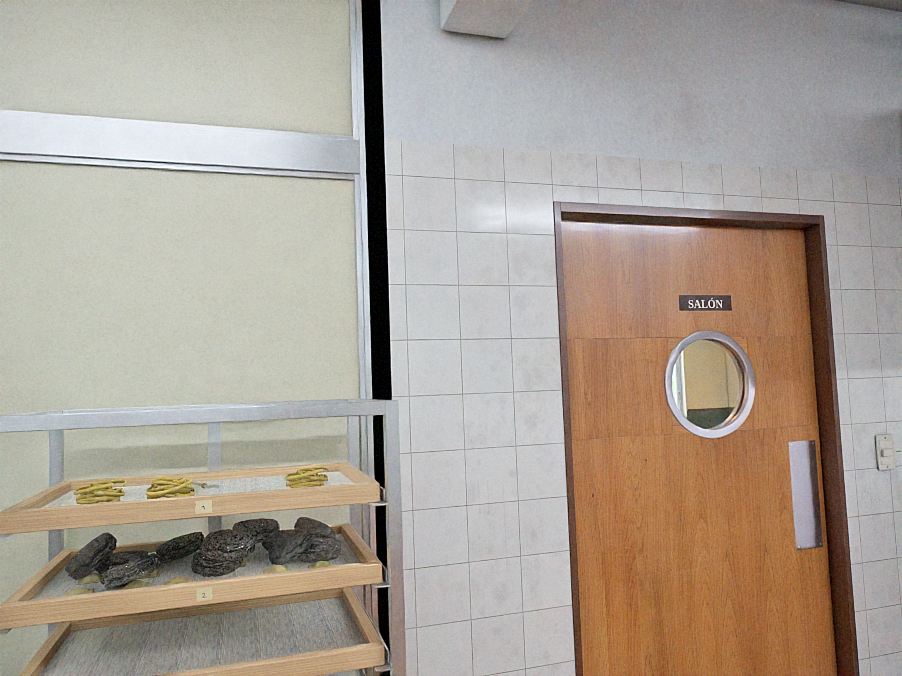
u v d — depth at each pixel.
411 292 1.802
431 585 1.755
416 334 1.797
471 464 1.813
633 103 2.057
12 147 1.550
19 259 1.553
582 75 2.012
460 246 1.854
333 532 1.457
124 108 1.646
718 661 2.053
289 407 1.170
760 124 2.196
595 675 1.930
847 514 2.174
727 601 2.079
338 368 1.749
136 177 1.641
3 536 1.034
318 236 1.761
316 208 1.766
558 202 1.950
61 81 1.609
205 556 1.258
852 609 2.145
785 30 2.259
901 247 2.336
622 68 2.056
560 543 1.871
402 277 1.798
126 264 1.619
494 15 1.809
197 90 1.700
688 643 2.027
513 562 1.826
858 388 2.229
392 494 1.211
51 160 1.581
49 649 1.245
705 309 2.140
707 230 2.167
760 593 2.117
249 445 1.669
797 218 2.205
